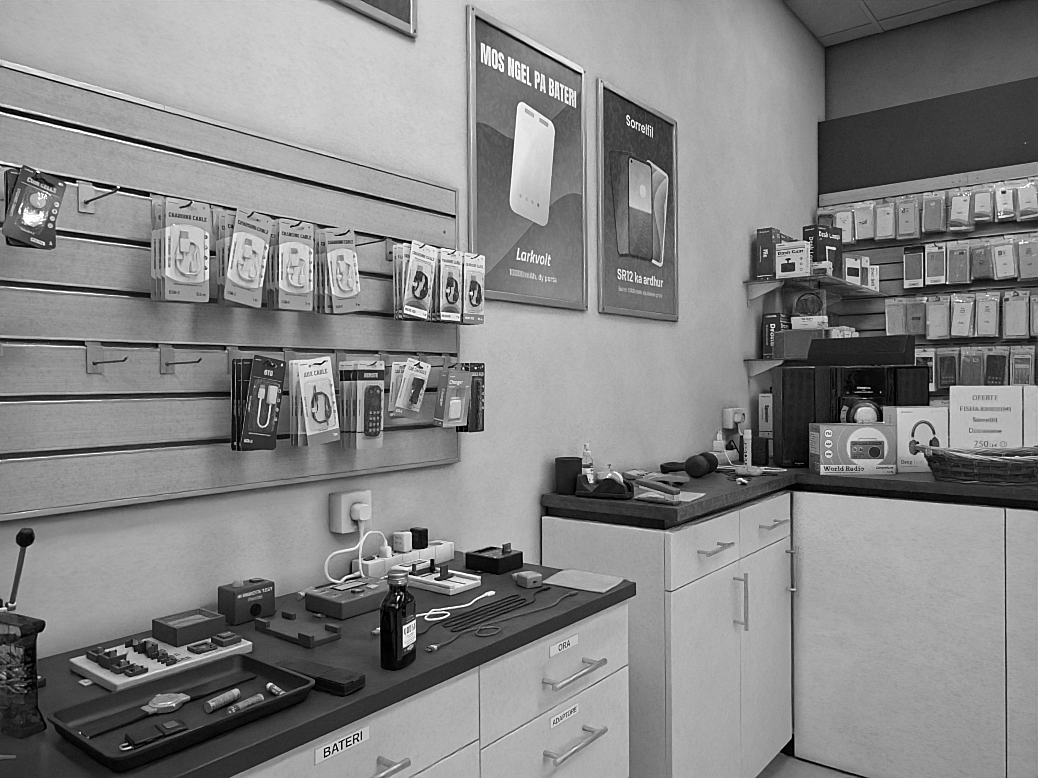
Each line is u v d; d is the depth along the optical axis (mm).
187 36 1393
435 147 1893
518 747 1338
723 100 3254
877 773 2511
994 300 3656
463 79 1974
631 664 2034
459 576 1622
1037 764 2241
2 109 1157
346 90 1677
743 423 3305
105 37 1281
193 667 1089
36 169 1180
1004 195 3622
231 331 1437
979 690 2330
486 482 2040
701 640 2100
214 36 1434
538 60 2216
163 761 870
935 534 2400
